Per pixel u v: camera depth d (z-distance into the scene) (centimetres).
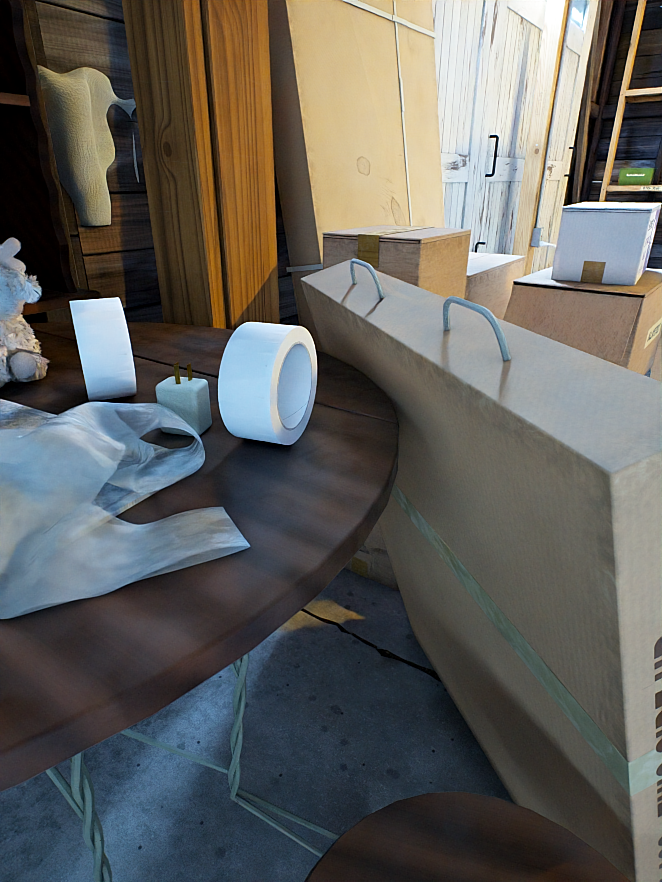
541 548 41.6
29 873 84.3
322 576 36.1
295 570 35.1
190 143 92.4
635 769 43.2
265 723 106.7
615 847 53.4
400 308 61.3
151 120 95.5
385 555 138.7
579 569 37.2
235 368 46.2
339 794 94.6
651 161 495.5
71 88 122.4
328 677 116.4
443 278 117.7
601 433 32.6
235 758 70.3
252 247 106.9
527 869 43.4
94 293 106.2
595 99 493.2
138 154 145.4
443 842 45.1
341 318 71.4
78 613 31.7
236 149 98.0
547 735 59.5
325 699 111.5
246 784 96.1
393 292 66.8
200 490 44.1
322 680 115.7
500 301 166.2
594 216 132.0
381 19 162.6
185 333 89.4
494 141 298.7
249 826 90.0
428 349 49.8
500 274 160.4
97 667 28.2
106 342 56.0
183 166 95.0
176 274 105.1
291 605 34.0
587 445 32.0
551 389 38.2
